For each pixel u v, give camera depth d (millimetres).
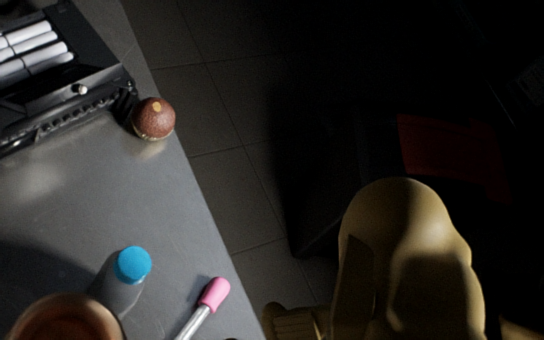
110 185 662
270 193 1850
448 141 1523
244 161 1864
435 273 98
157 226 664
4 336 547
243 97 1978
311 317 432
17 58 630
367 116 1508
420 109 1533
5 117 588
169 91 1865
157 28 1959
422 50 2499
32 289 577
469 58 2341
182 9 2043
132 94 671
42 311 485
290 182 1901
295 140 1987
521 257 2188
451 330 83
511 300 335
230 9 2138
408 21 2551
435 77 2453
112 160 677
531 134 2168
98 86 652
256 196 1824
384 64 2354
